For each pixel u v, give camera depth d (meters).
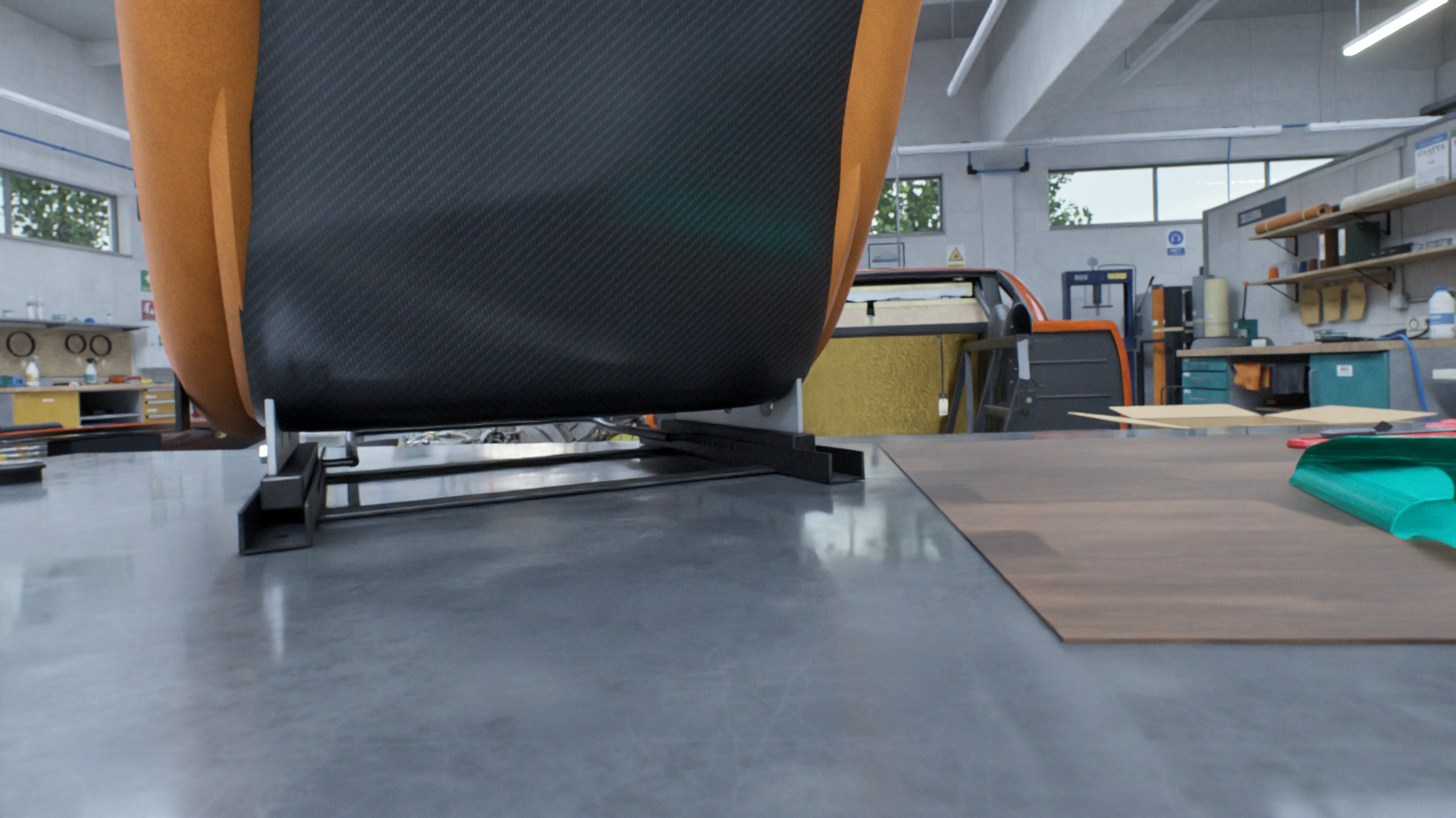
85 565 0.387
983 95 7.920
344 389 0.480
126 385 7.207
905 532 0.404
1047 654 0.231
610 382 0.563
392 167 0.437
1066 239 8.073
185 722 0.203
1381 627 0.239
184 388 0.509
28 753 0.188
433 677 0.228
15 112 6.924
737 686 0.215
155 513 0.541
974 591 0.297
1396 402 3.468
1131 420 2.175
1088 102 8.025
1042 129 6.927
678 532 0.422
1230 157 7.930
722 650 0.243
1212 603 0.268
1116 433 0.897
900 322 3.419
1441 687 0.200
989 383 2.862
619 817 0.153
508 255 0.483
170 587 0.340
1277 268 5.177
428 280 0.467
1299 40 7.825
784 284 0.588
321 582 0.340
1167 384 6.080
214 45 0.376
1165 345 6.089
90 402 7.457
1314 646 0.231
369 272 0.451
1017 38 6.646
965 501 0.478
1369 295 4.499
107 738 0.195
